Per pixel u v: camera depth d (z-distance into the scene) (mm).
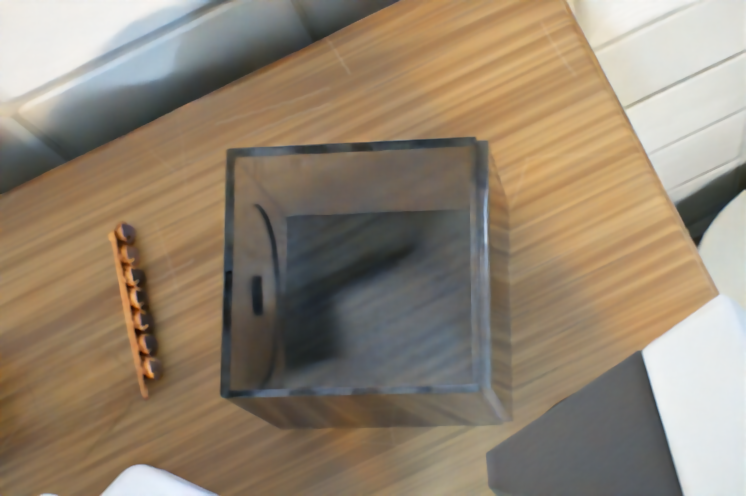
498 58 547
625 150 532
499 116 542
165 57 566
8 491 539
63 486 536
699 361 72
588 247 526
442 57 550
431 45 552
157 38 550
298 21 584
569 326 521
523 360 521
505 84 544
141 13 529
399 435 522
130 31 537
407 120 547
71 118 579
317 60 558
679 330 75
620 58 772
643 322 517
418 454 519
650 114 878
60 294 552
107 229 555
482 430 518
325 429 526
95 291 551
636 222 526
